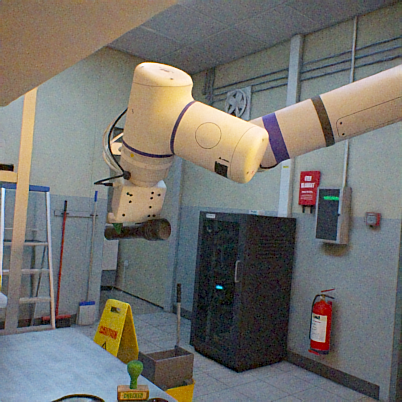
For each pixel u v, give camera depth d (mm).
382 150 3036
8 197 3755
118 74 4391
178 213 4945
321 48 3525
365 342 3033
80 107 4145
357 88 749
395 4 3038
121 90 4419
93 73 4217
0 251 3236
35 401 787
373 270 3025
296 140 773
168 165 761
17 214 1221
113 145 861
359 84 753
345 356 3150
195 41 4009
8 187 3395
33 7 156
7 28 177
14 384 851
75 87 4105
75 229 4159
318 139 772
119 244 6103
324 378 3258
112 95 4356
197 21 3582
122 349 2809
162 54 4415
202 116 668
